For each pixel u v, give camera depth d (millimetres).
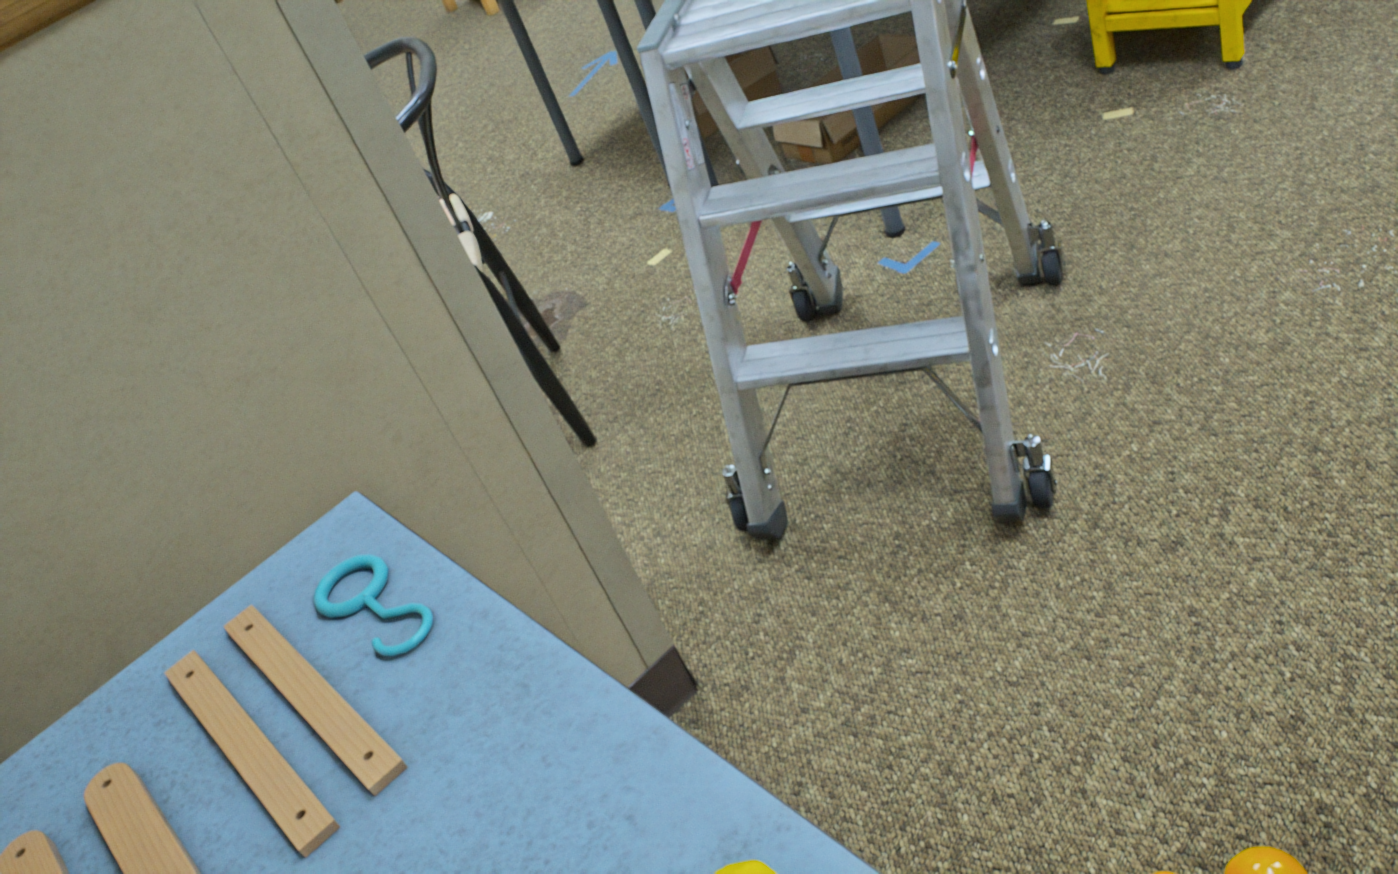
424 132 2074
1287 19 2766
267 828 888
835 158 2972
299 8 1197
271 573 1132
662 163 3145
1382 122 2350
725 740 1767
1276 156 2385
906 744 1657
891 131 3012
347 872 831
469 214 2508
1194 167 2452
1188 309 2133
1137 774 1510
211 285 1226
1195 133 2543
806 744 1713
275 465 1327
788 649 1857
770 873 671
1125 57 2890
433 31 5069
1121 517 1829
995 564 1844
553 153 3643
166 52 1137
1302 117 2455
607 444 2423
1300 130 2423
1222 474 1825
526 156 3697
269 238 1249
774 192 1817
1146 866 1419
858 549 1966
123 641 1280
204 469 1279
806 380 1876
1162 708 1566
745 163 2111
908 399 2209
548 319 2885
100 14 1094
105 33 1101
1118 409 2005
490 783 847
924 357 1800
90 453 1202
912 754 1642
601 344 2719
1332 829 1379
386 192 1311
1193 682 1579
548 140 3734
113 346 1185
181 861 871
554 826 800
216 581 1325
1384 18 2629
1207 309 2116
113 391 1198
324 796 892
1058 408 2056
